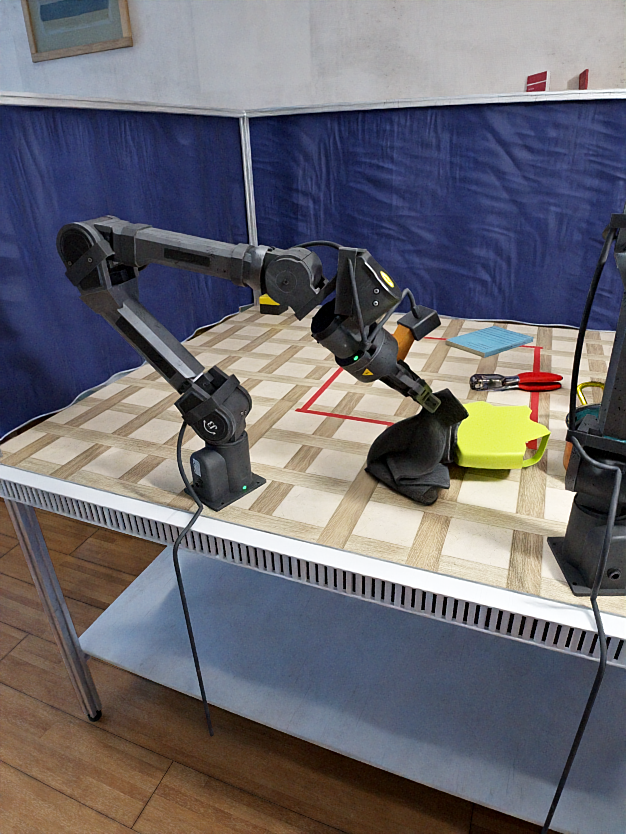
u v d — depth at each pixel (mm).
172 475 859
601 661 531
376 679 1093
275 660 1144
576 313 1447
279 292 640
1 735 1233
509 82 1732
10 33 2318
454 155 1396
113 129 1136
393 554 674
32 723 1261
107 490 826
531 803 864
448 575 640
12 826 1052
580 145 1278
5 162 910
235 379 788
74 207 1067
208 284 1543
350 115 1453
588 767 910
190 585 1355
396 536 705
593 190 1315
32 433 1008
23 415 1036
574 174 1310
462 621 624
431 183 1447
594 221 1339
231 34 1986
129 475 863
